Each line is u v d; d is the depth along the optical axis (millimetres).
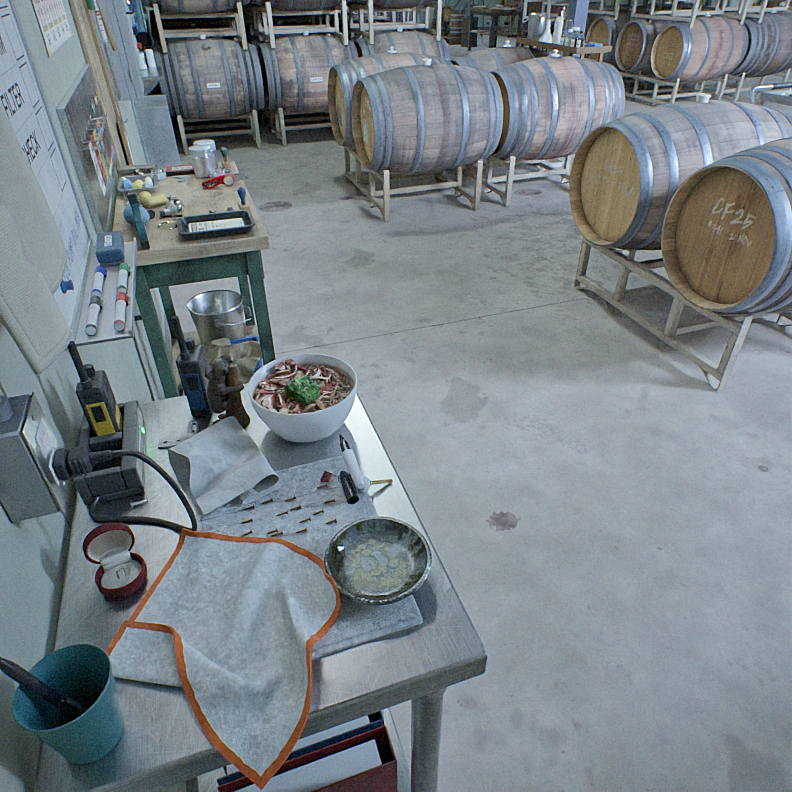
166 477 705
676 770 1385
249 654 636
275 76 5801
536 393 2607
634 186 2785
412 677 622
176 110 5758
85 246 1282
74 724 506
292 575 715
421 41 6134
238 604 673
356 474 807
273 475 843
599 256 3831
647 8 8819
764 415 2463
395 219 4441
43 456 625
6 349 730
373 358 2856
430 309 3262
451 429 2409
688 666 1587
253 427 964
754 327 3059
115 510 819
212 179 2012
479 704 1510
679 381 2670
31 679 527
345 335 3039
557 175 5325
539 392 2613
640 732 1453
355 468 815
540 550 1904
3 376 702
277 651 639
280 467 886
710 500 2076
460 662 635
